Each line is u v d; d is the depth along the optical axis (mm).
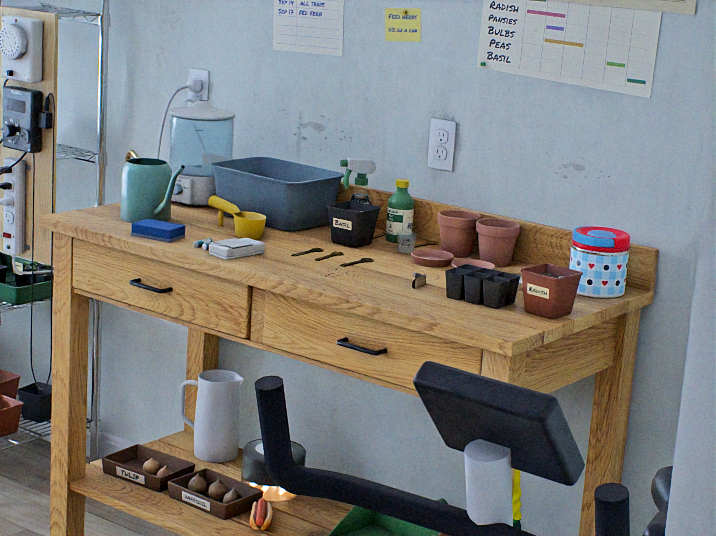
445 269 3283
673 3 3108
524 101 3360
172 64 3987
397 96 3566
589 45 3240
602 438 3276
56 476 3684
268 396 1662
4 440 4121
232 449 3855
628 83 3199
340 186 3669
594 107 3258
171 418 4200
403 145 3578
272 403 1666
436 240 3523
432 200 3552
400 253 3398
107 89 4149
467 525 1677
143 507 3552
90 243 3479
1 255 4311
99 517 4015
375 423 3762
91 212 3599
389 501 1728
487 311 2981
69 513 3691
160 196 3508
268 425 1679
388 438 3745
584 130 3281
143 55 4046
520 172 3395
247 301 3215
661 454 3292
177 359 4149
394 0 3528
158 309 3379
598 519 1434
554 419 1582
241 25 3822
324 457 3881
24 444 4479
